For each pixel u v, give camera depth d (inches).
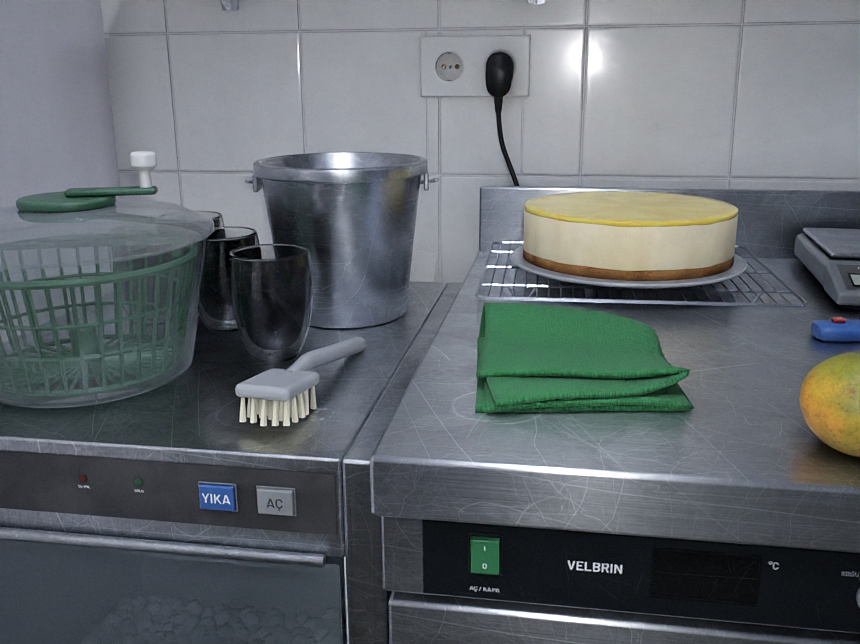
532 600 23.79
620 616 23.81
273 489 27.49
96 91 49.58
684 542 22.57
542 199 41.16
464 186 48.99
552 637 24.00
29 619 39.38
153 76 50.28
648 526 21.76
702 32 44.75
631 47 45.52
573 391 25.00
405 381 33.62
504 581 23.77
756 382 27.59
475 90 47.20
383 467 22.56
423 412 25.41
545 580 23.55
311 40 48.20
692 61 45.21
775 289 35.88
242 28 48.66
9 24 41.78
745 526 21.33
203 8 48.72
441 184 49.18
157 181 52.01
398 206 39.41
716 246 36.04
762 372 28.49
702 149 46.31
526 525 22.34
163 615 45.05
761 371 28.58
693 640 23.30
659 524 21.70
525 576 23.62
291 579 48.15
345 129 49.24
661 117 46.22
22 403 31.72
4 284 29.13
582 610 24.08
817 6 43.53
